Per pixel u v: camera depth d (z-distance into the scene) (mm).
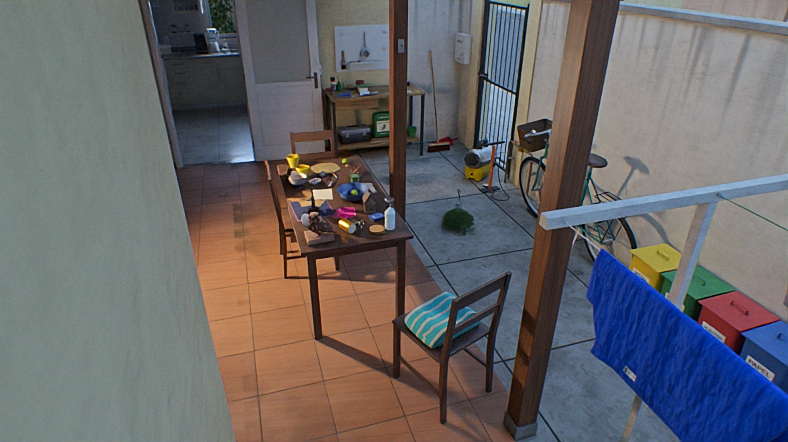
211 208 5238
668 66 3479
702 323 3090
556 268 2221
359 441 2736
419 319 2835
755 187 1687
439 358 2676
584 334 3500
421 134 6447
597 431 2789
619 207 1537
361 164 4148
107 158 808
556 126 1979
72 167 642
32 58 563
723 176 3189
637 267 3570
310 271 3187
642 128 3790
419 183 5796
